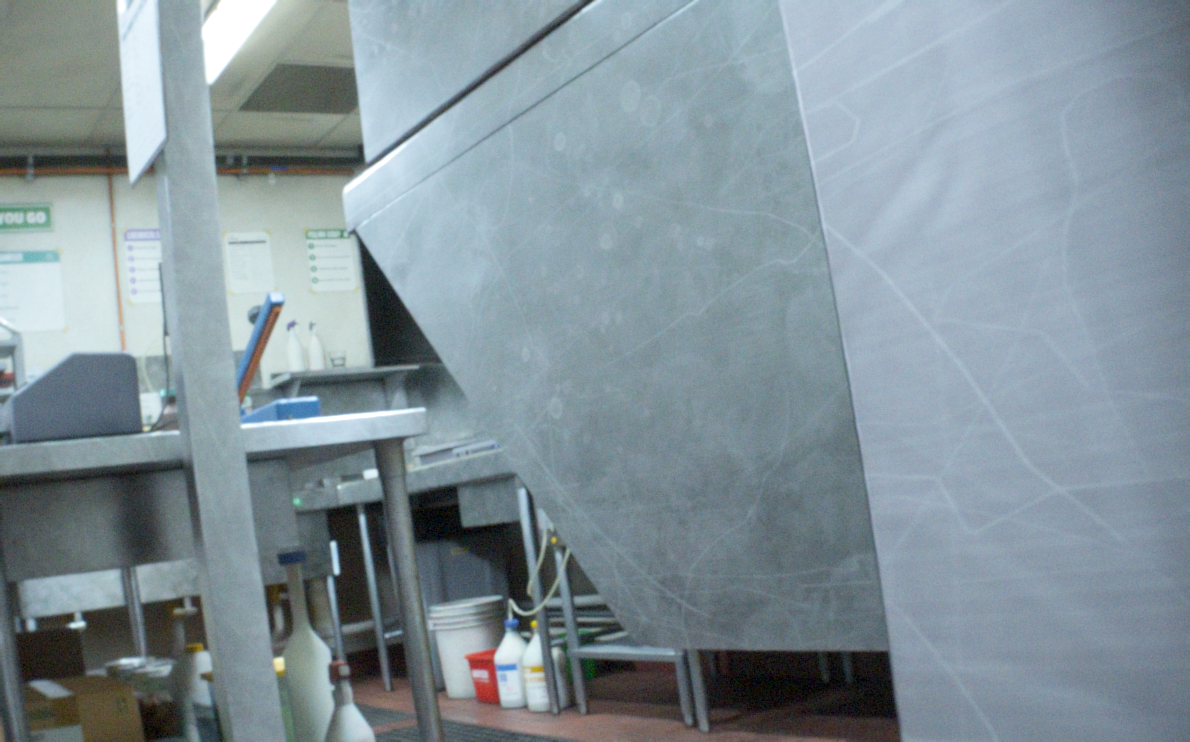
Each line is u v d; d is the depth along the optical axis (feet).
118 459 5.542
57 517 5.986
